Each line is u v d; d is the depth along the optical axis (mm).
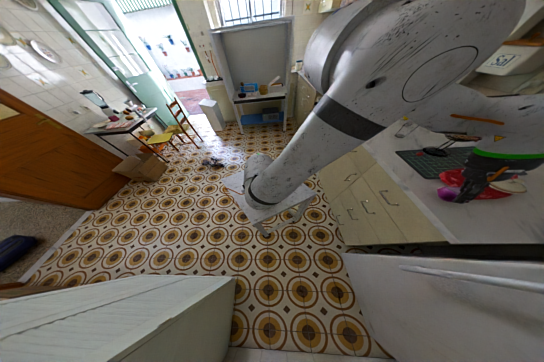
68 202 1427
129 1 3622
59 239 1446
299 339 810
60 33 1502
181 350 426
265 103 2592
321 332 820
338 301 903
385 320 641
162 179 1937
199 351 515
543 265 252
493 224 403
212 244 1243
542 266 251
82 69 1662
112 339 312
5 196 1596
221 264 1125
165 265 1164
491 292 313
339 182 1069
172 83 5339
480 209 435
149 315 424
